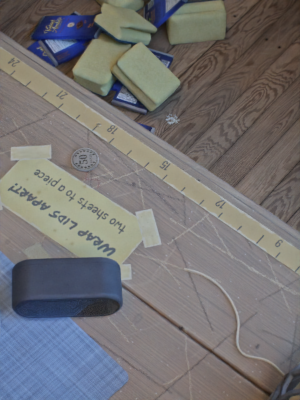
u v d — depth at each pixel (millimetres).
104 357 1090
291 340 1102
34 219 1177
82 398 1068
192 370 1085
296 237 1170
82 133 1237
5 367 1085
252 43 2495
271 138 2355
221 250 1157
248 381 1079
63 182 1202
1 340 1101
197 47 2489
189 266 1147
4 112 1253
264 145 2346
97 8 2554
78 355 1092
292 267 1144
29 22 2533
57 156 1221
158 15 2458
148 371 1085
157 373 1084
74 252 1156
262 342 1101
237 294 1130
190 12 2447
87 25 2453
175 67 2459
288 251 1154
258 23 2526
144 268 1146
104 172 1209
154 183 1201
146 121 2381
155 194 1194
